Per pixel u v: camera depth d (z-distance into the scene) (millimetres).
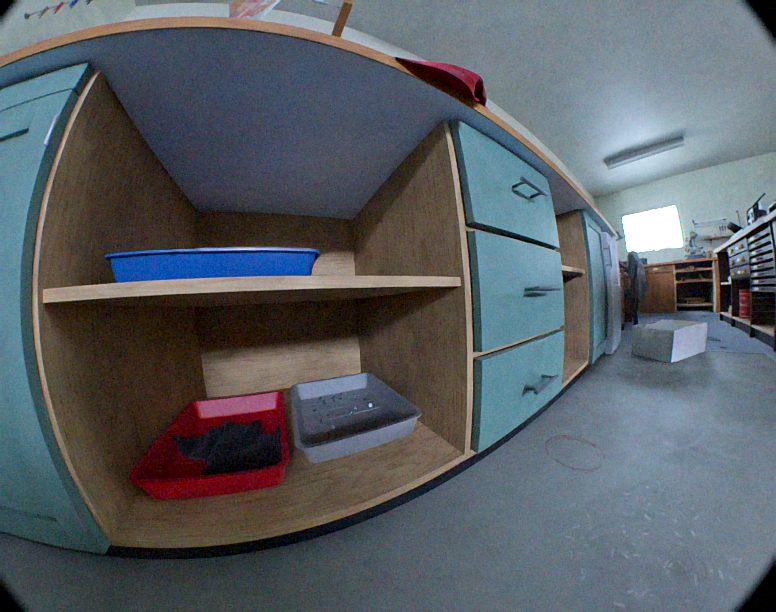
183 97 230
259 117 335
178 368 491
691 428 267
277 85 271
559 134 1909
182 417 425
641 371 717
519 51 1025
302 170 549
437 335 462
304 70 251
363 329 891
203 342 679
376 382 719
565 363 805
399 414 556
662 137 1264
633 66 704
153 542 134
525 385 448
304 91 295
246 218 753
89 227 185
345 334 928
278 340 805
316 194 697
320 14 824
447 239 415
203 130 324
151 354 368
